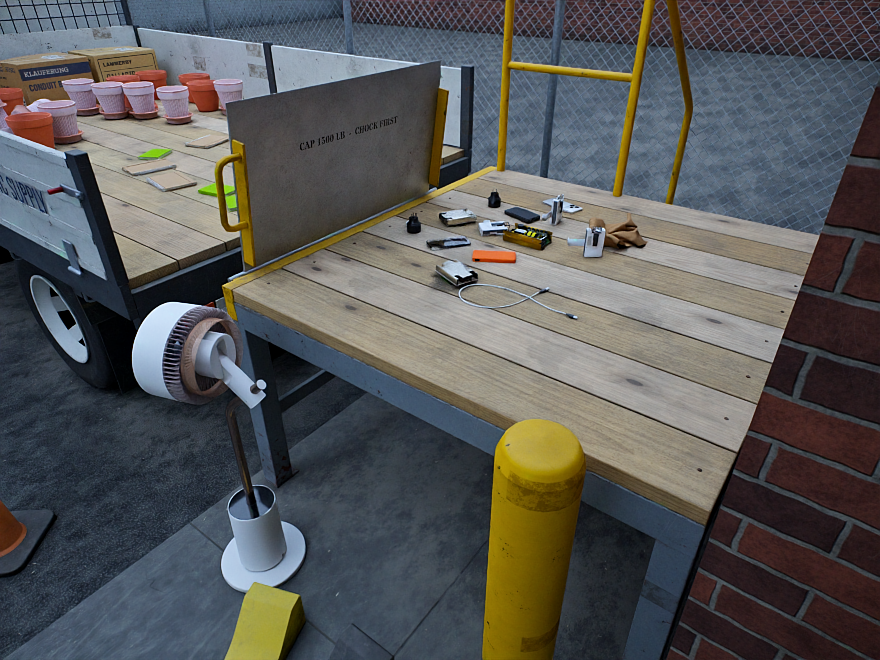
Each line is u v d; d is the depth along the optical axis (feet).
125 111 12.478
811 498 2.571
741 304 5.932
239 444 5.848
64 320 10.005
